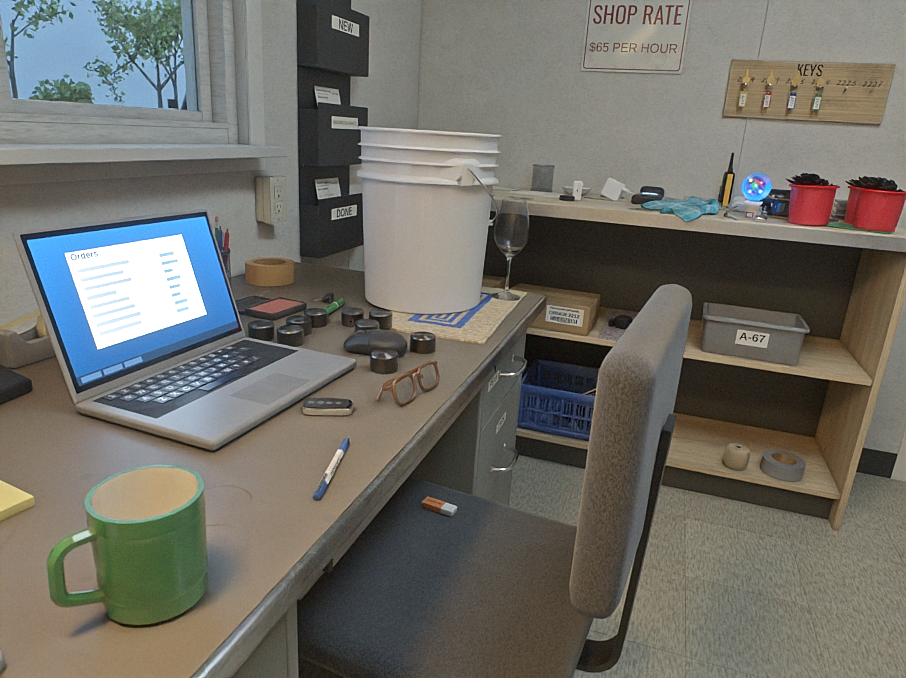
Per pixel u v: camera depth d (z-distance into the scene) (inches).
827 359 79.12
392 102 90.83
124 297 35.26
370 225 52.36
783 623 62.19
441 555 40.62
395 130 47.86
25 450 28.51
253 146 58.78
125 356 34.81
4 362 37.29
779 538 75.91
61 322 31.80
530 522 44.67
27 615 19.24
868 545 75.52
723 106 86.01
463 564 39.90
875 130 81.15
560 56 90.96
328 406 33.76
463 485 52.24
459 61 95.73
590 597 26.72
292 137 68.88
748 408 94.49
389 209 50.36
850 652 58.98
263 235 66.63
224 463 28.48
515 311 56.05
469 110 97.22
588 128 92.37
